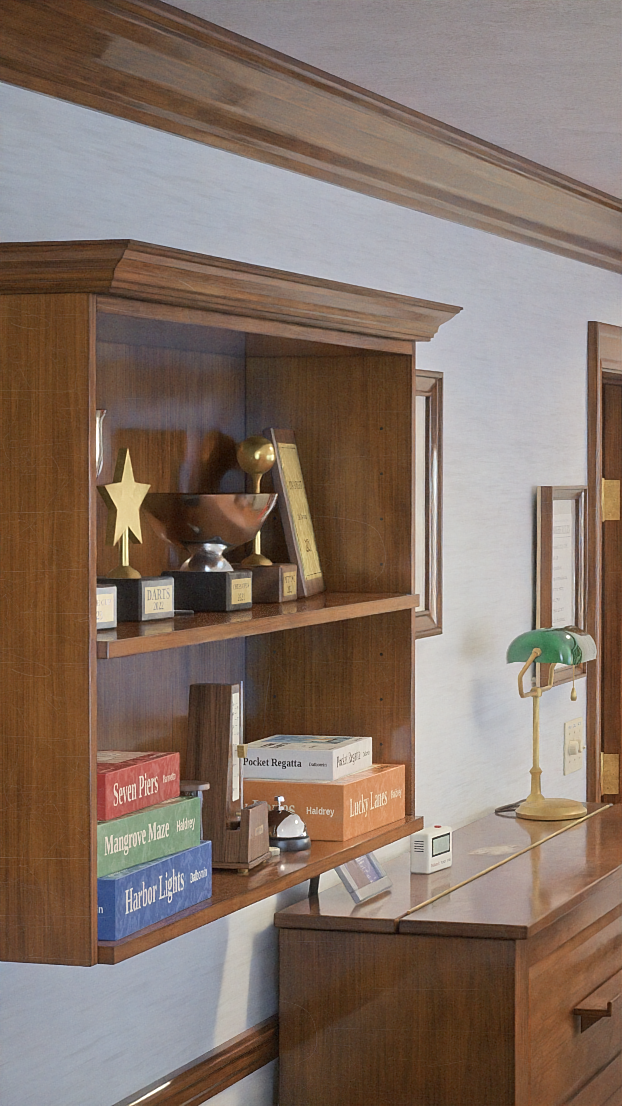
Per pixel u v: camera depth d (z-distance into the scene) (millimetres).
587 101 4477
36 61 3342
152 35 3557
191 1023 3931
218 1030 4036
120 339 3531
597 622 6278
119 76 3581
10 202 3330
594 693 6277
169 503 3461
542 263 5855
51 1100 3468
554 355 5963
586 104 4514
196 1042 3951
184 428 3857
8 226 3325
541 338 5852
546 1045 4281
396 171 4752
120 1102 3672
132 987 3720
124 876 2979
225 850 3466
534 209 5614
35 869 2924
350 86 4256
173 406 3816
